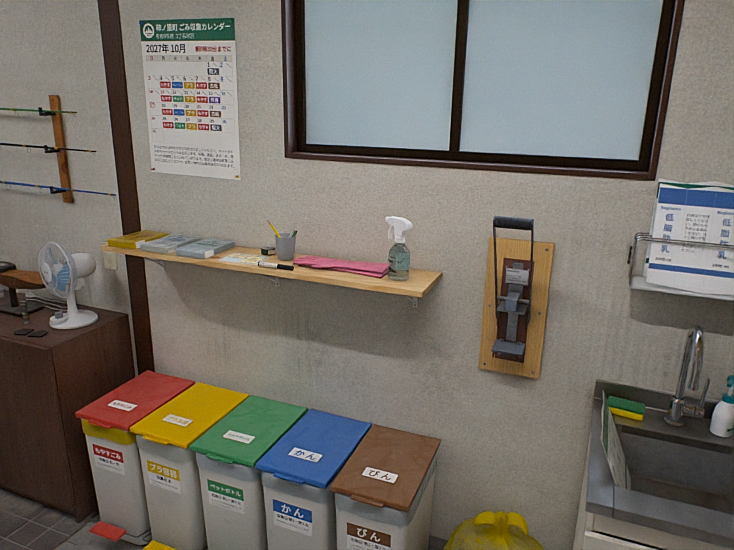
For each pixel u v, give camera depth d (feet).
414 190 6.311
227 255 6.959
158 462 7.029
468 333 6.516
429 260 6.461
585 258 5.813
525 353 6.256
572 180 5.664
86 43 7.479
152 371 8.605
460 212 6.179
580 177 5.628
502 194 5.959
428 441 6.826
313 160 6.681
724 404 5.417
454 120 6.116
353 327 7.076
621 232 5.619
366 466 6.345
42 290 9.090
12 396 7.816
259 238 7.257
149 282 8.172
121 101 7.492
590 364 6.079
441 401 6.881
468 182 6.061
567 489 6.561
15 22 7.842
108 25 7.254
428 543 7.500
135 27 7.128
